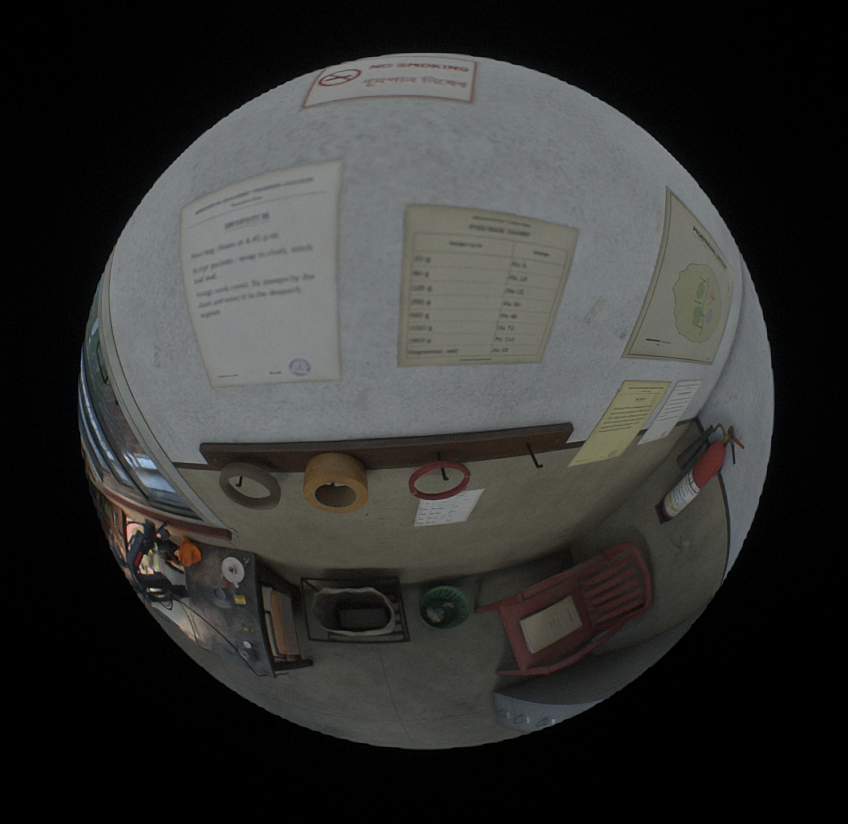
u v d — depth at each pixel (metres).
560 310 0.402
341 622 1.266
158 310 0.275
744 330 0.419
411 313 0.377
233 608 0.736
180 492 0.596
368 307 0.362
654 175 0.209
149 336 0.295
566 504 0.970
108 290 0.167
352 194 0.258
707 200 0.145
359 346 0.401
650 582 0.824
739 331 0.460
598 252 0.335
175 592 0.599
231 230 0.246
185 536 0.862
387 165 0.239
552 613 1.117
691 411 0.732
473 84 0.148
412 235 0.304
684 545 0.728
